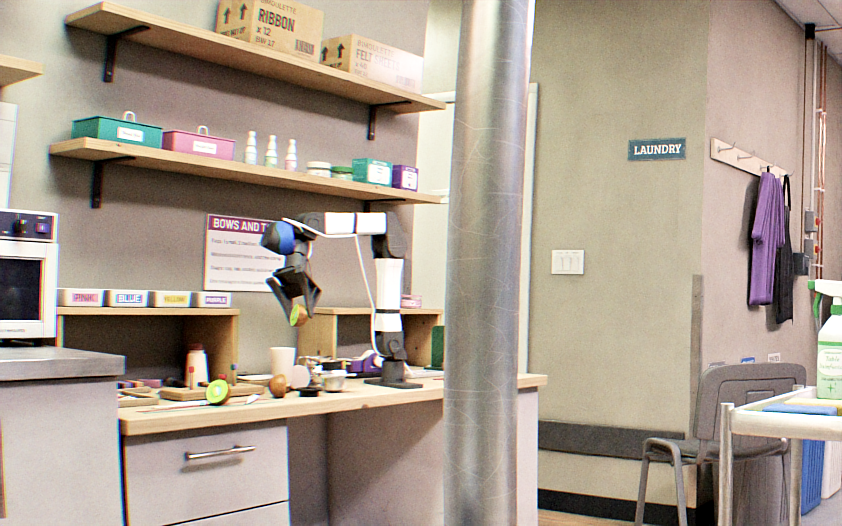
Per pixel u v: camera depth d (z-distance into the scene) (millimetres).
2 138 1599
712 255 4115
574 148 4222
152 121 2017
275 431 1823
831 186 6019
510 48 281
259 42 2153
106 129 1739
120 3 1885
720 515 1325
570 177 4223
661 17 4099
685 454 3285
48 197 1734
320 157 2612
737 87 4372
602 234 4157
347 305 2742
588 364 4159
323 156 2624
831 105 5996
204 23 2153
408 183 2816
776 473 3893
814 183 5642
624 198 4126
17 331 1419
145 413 1520
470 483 274
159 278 2060
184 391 1742
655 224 4070
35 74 1520
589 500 4133
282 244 2012
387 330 2266
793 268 5016
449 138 4472
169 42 1969
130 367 1971
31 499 1239
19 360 1215
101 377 1396
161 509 1522
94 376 1393
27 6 1631
